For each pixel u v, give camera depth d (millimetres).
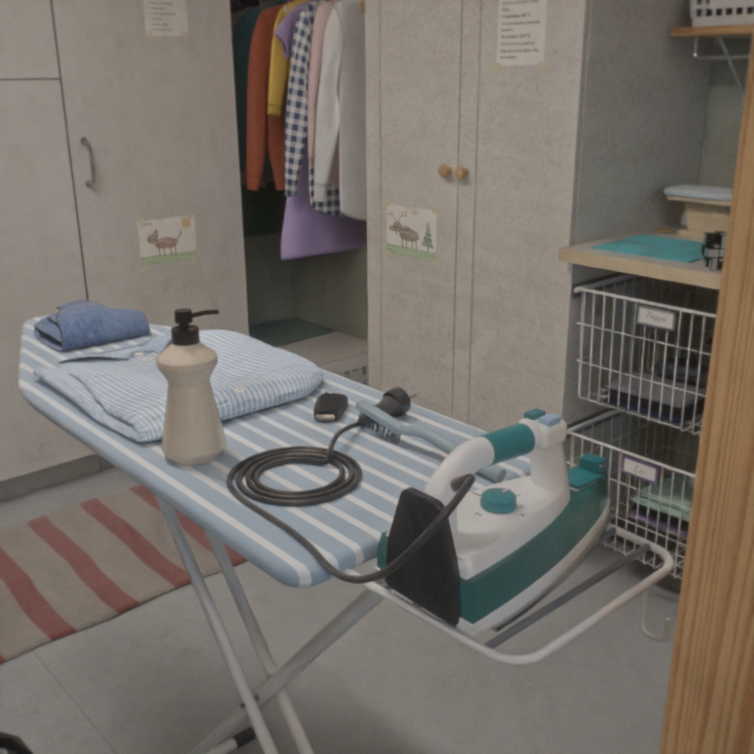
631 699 1890
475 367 2449
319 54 2670
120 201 2736
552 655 2035
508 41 2108
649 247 2050
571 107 2008
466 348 2447
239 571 2391
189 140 2842
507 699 1893
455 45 2226
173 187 2846
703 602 616
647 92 2158
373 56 2460
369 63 2479
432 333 2550
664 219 2359
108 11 2565
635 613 2191
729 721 622
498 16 2113
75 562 2432
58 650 2067
